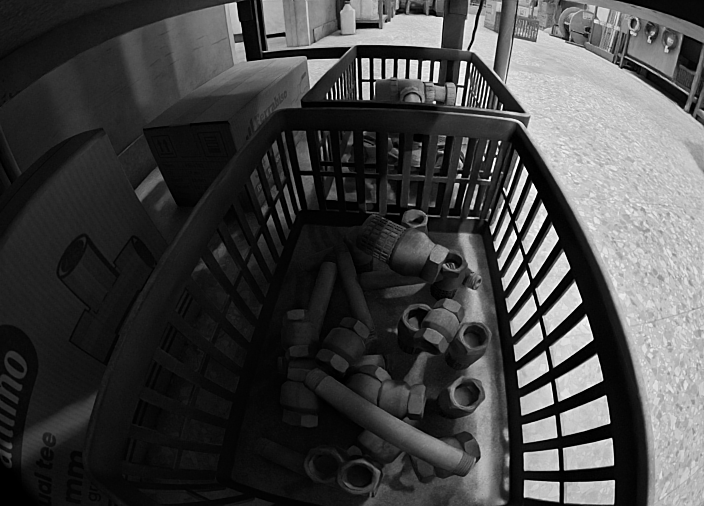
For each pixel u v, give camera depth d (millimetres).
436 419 235
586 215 470
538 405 235
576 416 213
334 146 356
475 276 321
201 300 192
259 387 256
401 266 274
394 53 642
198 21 653
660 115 1081
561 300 339
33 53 116
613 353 114
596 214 471
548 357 192
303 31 1587
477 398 200
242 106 396
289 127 339
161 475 90
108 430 67
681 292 306
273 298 340
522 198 293
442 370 279
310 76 1083
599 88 1245
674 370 209
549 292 352
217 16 735
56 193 123
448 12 585
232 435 199
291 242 405
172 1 338
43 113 244
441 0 3354
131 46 437
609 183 551
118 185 194
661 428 152
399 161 390
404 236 278
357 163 371
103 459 51
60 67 257
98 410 68
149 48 498
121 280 196
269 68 567
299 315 280
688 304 283
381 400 208
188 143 386
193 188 451
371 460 169
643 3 61
